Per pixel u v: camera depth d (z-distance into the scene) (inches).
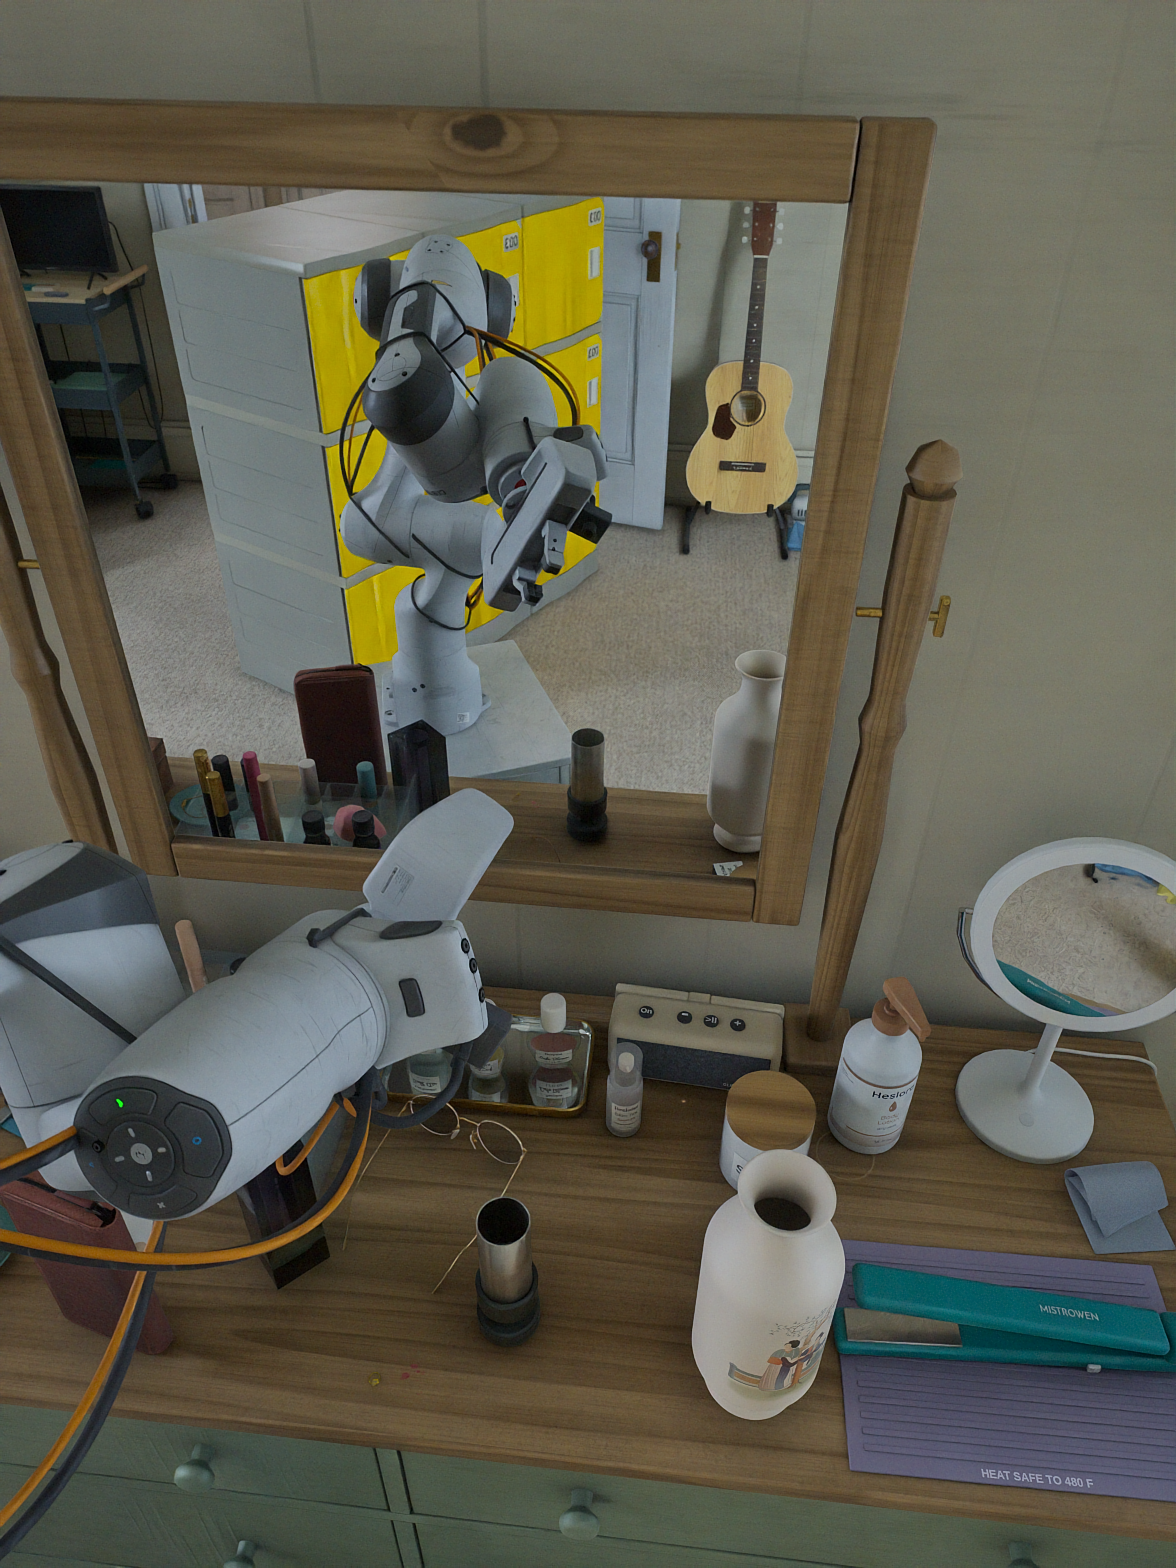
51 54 29.94
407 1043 23.73
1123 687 38.02
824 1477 33.56
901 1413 34.91
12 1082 21.47
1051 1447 34.12
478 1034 23.75
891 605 33.52
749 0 27.65
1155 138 28.50
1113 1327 35.13
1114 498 34.16
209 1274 38.41
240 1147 19.34
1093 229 29.87
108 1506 42.44
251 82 29.84
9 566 36.00
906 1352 35.88
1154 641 36.88
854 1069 40.09
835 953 42.22
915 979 47.38
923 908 44.94
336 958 23.07
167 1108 18.88
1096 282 30.63
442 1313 37.40
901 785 41.42
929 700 39.12
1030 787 40.88
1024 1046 46.47
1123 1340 34.90
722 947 47.43
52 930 20.78
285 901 48.50
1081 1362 35.69
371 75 29.46
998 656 37.81
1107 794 40.71
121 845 47.49
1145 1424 34.67
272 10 28.81
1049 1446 34.15
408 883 25.42
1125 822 41.38
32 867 21.50
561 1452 34.05
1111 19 27.13
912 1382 35.65
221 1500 40.88
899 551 32.53
